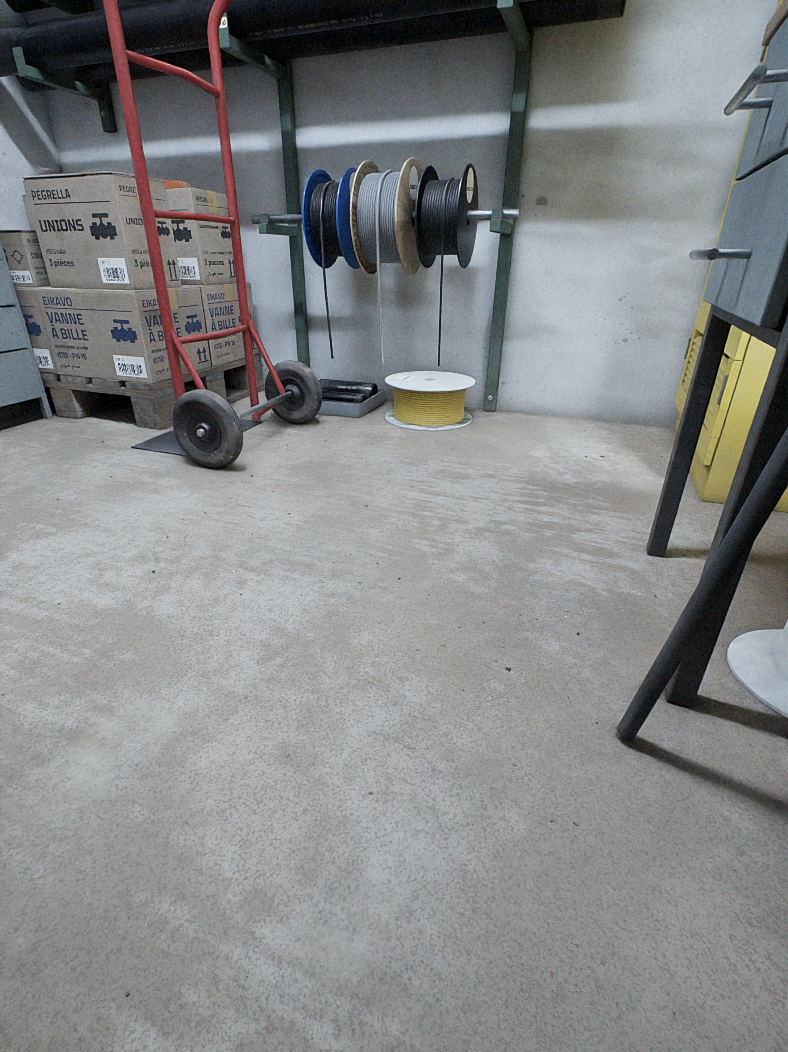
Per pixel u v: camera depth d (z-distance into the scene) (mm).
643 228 1523
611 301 1629
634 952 420
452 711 642
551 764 576
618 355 1687
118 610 822
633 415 1748
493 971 409
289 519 1107
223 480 1297
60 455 1454
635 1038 374
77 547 998
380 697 662
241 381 2067
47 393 2019
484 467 1384
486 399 1865
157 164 1952
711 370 818
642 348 1655
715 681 689
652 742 602
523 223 1623
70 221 1499
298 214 1657
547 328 1726
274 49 1542
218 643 753
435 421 1692
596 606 836
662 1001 393
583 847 495
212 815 522
